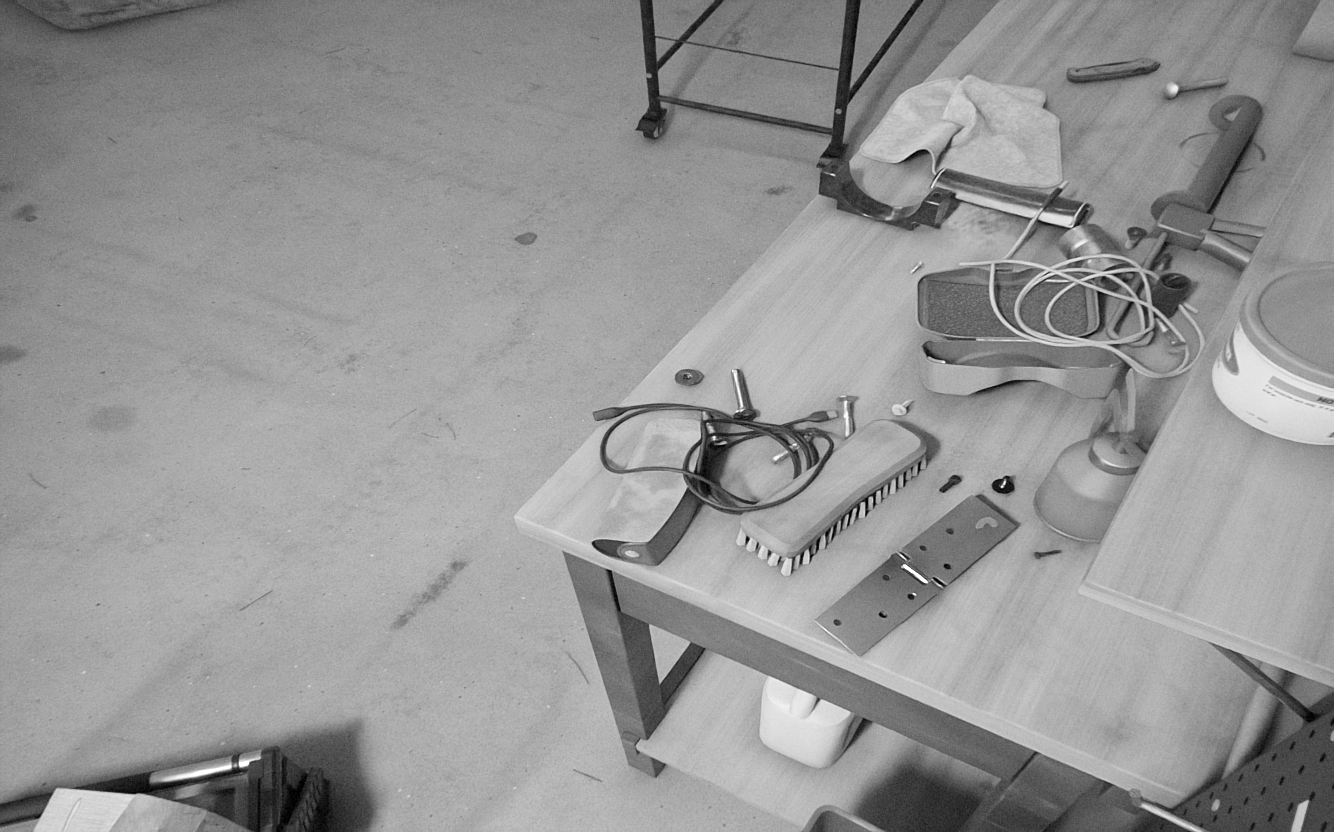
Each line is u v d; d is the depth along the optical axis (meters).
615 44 3.163
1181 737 0.824
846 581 0.919
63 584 1.968
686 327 2.376
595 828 1.651
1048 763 0.899
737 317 1.142
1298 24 1.487
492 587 1.938
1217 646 0.654
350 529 2.032
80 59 3.147
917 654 0.873
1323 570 0.617
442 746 1.743
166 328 2.407
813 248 1.213
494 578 1.950
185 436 2.196
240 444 2.178
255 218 2.660
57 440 2.196
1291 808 0.565
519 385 2.270
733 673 1.585
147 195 2.727
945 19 3.205
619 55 3.123
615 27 3.225
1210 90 1.393
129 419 2.230
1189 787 0.799
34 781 1.729
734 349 1.110
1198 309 1.131
